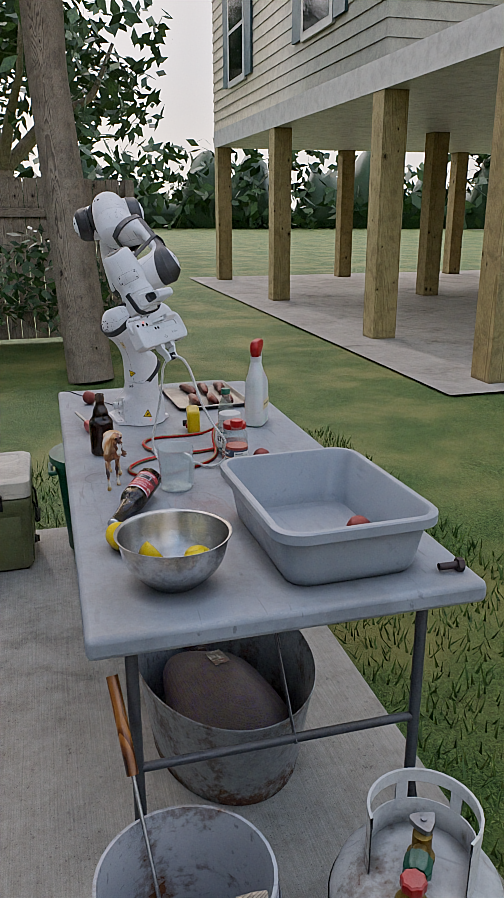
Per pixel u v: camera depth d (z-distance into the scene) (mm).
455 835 1329
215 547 1444
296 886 1622
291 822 1791
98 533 1623
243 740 1716
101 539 1593
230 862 1373
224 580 1416
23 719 2155
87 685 2309
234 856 1364
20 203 7863
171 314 1989
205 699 1931
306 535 1307
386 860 1276
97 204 2154
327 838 1746
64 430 2386
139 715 1394
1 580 2964
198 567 1308
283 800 1858
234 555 1518
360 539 1365
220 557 1348
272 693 2027
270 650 2238
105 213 2118
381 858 1282
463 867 1266
